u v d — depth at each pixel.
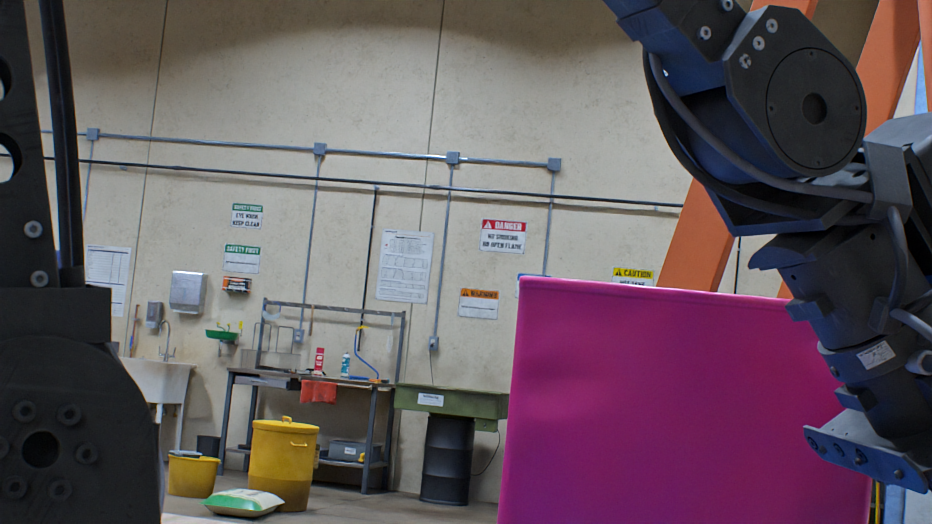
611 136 10.853
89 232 11.826
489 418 10.066
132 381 0.437
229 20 11.735
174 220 11.652
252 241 11.466
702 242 1.626
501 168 11.034
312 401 10.434
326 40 11.507
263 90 11.591
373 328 11.139
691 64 0.579
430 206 11.138
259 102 11.588
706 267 1.618
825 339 0.616
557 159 10.884
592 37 10.976
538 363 0.987
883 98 1.953
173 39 11.839
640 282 10.673
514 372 0.994
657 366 0.965
